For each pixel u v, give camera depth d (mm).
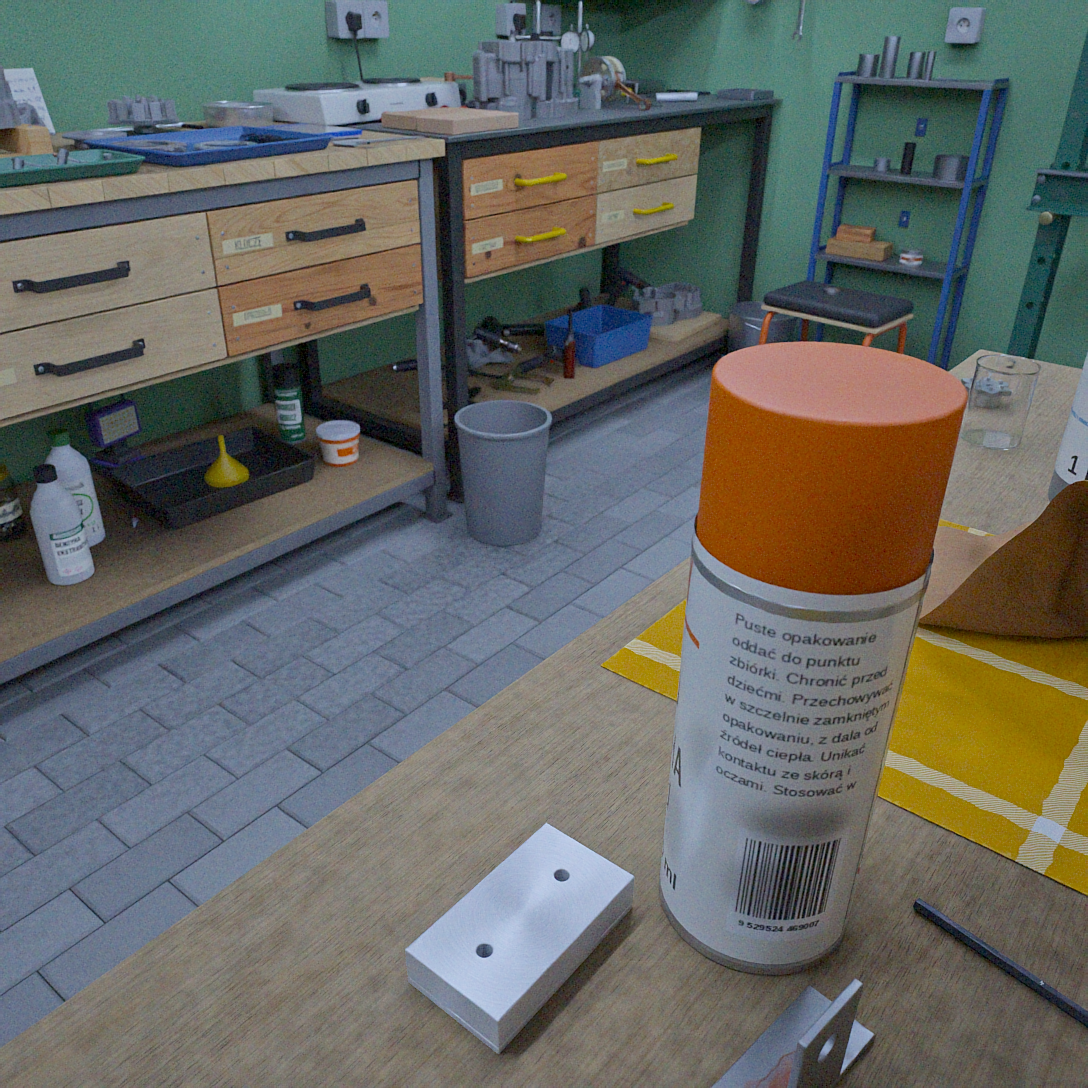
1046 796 393
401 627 2047
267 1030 301
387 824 377
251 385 2714
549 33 3043
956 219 2988
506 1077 288
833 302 2845
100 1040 297
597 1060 293
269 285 1855
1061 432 742
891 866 361
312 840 370
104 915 1383
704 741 290
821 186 3045
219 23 2317
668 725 431
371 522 2454
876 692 268
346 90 2309
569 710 440
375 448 2465
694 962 324
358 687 1856
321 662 1925
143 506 2116
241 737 1724
